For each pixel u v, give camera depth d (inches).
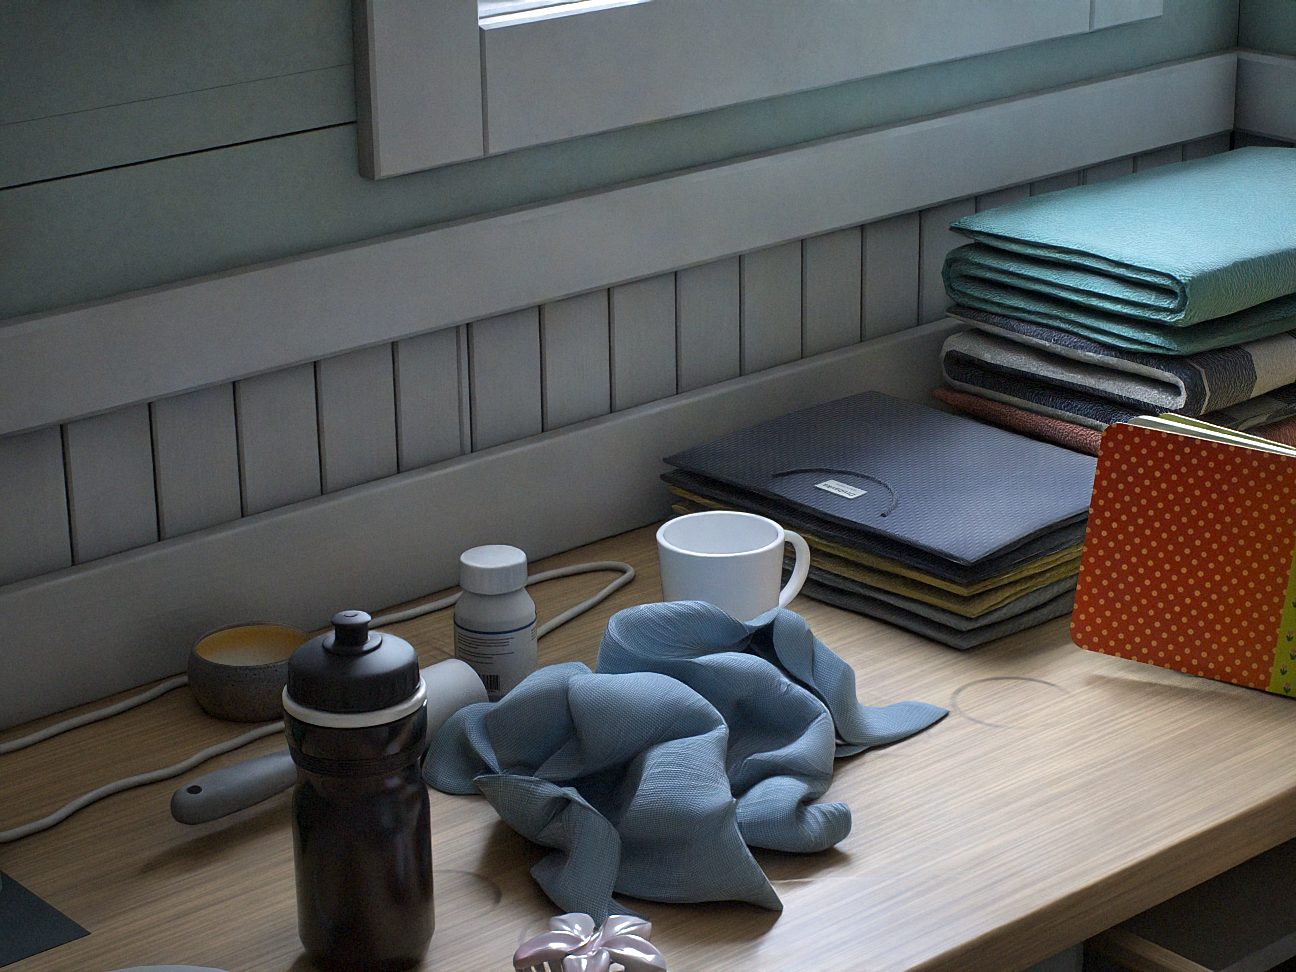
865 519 78.52
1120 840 66.45
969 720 72.70
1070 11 92.38
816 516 80.27
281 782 67.60
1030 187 94.59
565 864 64.13
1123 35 95.55
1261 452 72.75
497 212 79.88
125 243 72.58
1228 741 71.33
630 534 85.25
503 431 82.27
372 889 59.92
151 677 75.45
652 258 83.27
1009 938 62.91
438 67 76.58
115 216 72.19
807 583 80.54
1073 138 93.99
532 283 80.56
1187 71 96.93
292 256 75.92
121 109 71.56
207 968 60.44
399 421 79.78
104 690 74.59
